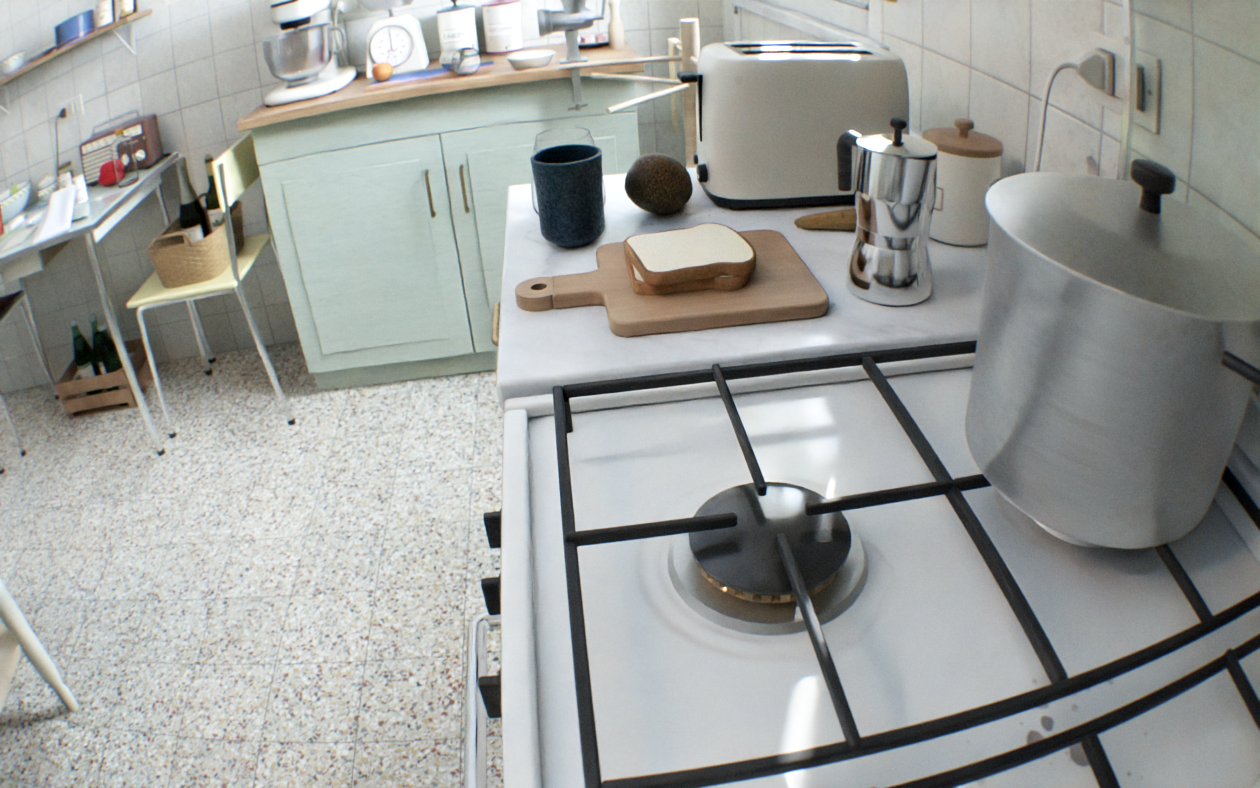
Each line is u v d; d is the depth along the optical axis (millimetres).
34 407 2451
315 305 2184
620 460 622
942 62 1004
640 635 477
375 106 1916
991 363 472
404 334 2268
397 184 2033
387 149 1982
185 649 1516
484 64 2022
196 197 2106
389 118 1938
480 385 2347
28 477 2068
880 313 743
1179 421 372
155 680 1433
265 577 1710
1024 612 411
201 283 2011
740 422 579
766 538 503
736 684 441
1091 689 398
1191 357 349
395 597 1655
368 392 2355
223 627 1576
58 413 2396
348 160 1982
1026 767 364
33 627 1520
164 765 1247
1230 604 421
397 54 2038
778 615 474
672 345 713
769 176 952
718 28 2278
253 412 2305
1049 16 710
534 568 530
